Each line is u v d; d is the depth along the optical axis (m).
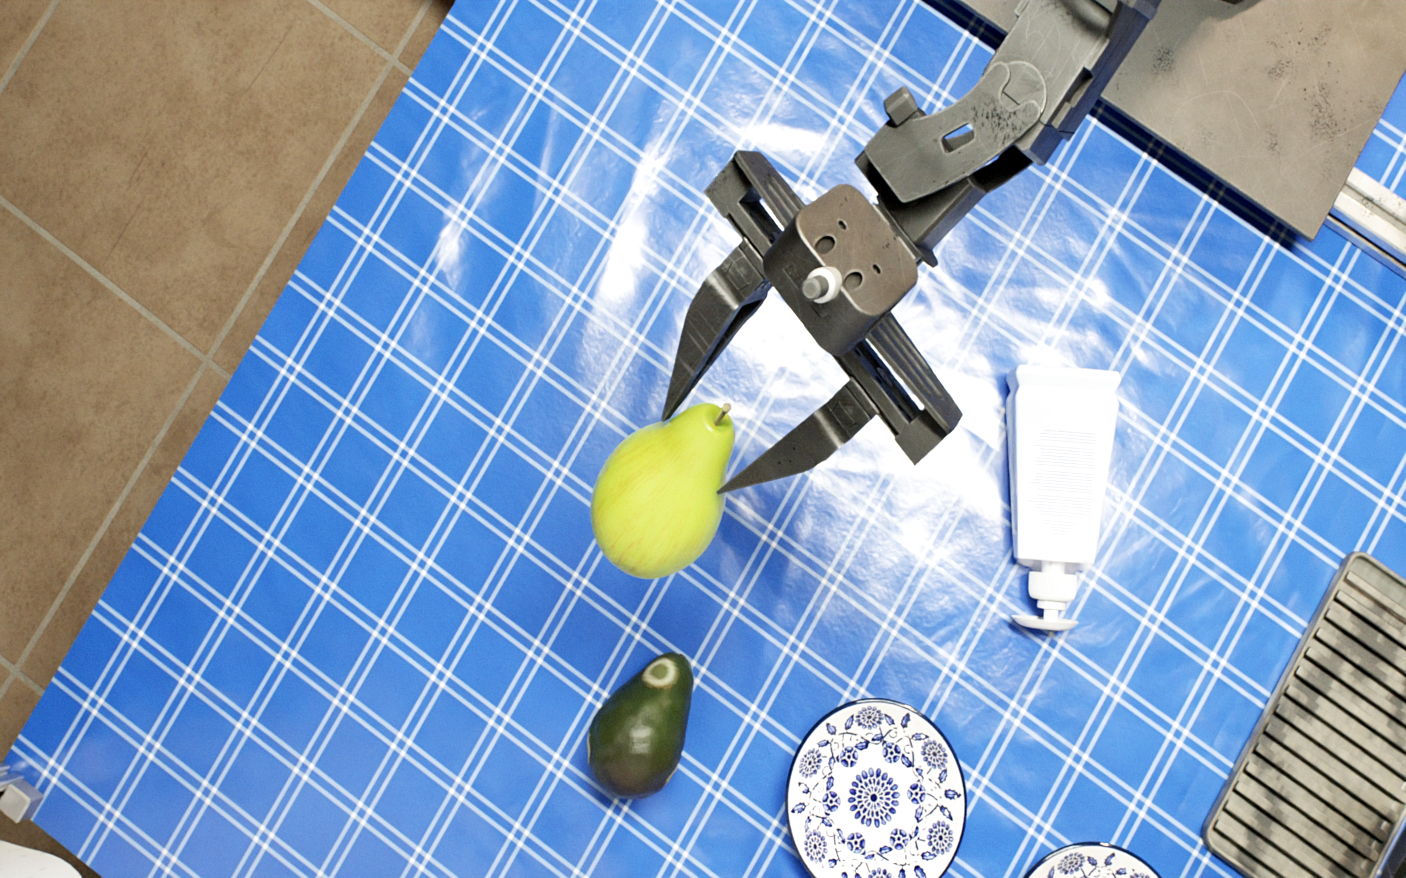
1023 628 0.832
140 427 1.667
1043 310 0.849
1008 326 0.849
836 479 0.844
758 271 0.534
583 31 0.877
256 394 0.864
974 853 0.820
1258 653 0.825
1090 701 0.826
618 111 0.872
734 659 0.837
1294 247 0.847
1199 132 0.819
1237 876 0.813
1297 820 0.812
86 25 1.718
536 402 0.856
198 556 0.855
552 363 0.858
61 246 1.694
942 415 0.515
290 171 1.690
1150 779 0.820
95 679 0.851
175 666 0.849
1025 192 0.857
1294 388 0.839
